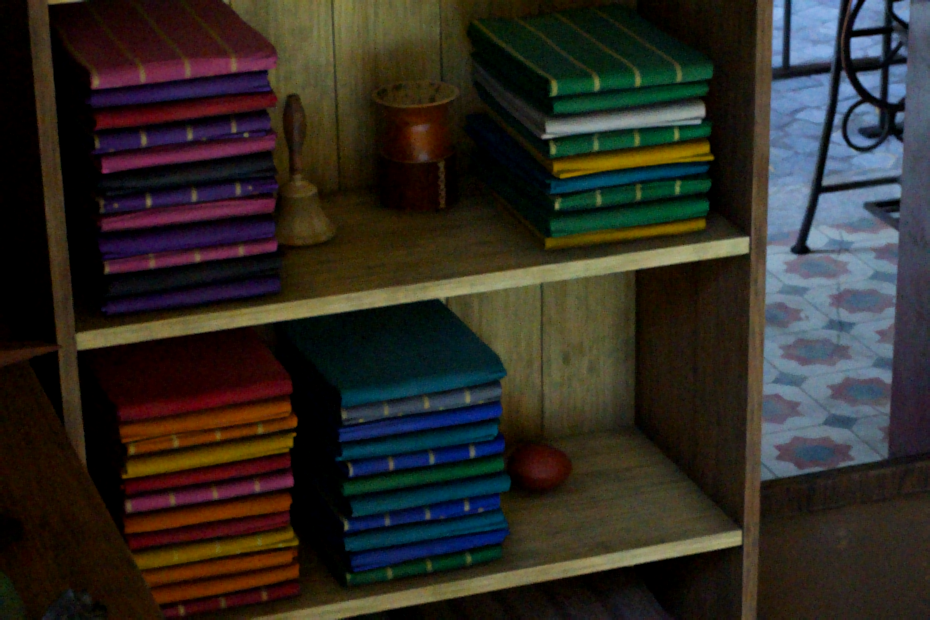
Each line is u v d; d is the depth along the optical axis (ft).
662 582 11.076
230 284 9.112
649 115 9.416
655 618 10.554
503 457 10.803
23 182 9.017
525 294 10.673
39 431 8.323
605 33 9.792
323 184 10.175
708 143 9.568
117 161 8.792
